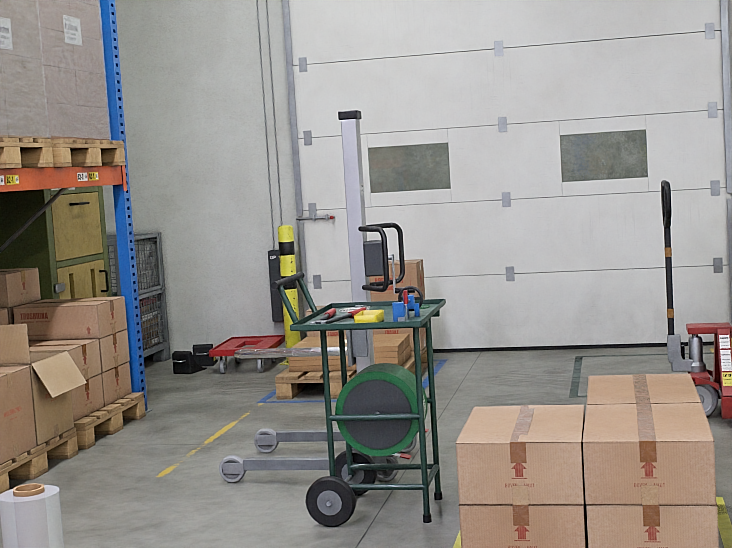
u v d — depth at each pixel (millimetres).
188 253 8864
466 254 8342
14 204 7237
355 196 5206
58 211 7363
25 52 5621
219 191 8761
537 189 8189
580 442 3425
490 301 8339
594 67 8023
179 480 5319
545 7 8051
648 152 8004
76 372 5865
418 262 7743
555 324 8258
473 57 8190
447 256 8372
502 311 8328
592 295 8183
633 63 7966
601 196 8101
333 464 4520
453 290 8388
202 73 8696
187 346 8942
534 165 8176
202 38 8668
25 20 5634
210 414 6765
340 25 8366
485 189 8266
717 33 7831
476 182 8274
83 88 6374
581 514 3443
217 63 8663
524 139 8173
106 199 8960
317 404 6862
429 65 8260
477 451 3490
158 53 8753
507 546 3500
